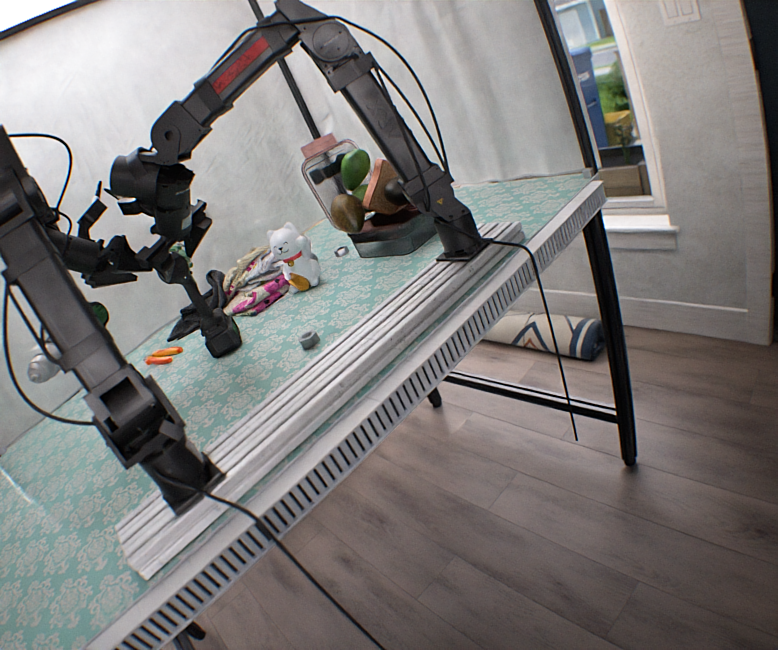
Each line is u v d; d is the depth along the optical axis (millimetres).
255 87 1348
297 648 1224
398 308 669
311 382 590
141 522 468
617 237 1657
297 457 518
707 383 1409
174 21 1142
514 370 1949
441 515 1470
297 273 977
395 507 1581
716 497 1074
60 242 640
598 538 1158
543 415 1657
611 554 1099
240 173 1351
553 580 1114
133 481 612
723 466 1137
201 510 461
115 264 683
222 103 571
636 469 1283
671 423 1356
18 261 391
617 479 1288
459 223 689
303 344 742
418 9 957
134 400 441
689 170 1305
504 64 913
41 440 934
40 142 985
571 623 992
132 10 1061
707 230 1374
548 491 1370
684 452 1245
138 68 1110
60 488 687
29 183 394
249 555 456
